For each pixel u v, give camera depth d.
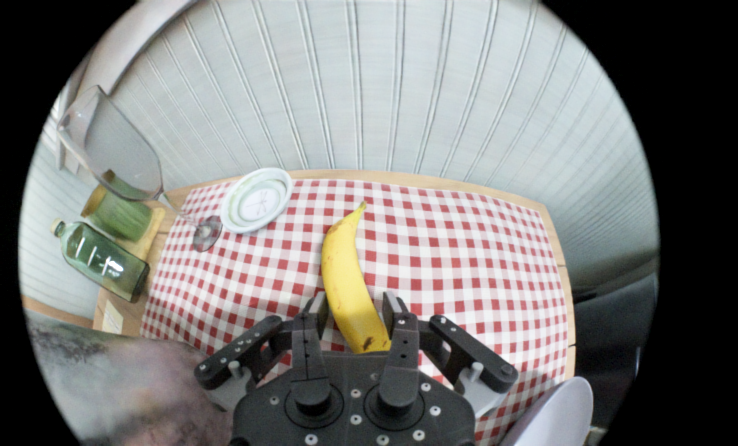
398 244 0.168
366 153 0.217
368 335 0.115
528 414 0.056
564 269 0.126
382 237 0.173
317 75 0.126
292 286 0.163
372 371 0.060
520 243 0.151
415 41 0.080
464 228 0.167
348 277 0.133
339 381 0.056
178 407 0.063
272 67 0.116
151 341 0.094
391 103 0.146
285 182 0.196
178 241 0.208
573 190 0.132
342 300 0.126
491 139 0.145
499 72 0.073
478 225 0.166
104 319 0.168
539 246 0.144
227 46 0.084
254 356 0.074
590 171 0.084
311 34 0.085
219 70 0.107
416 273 0.155
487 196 0.181
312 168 0.255
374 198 0.193
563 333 0.096
